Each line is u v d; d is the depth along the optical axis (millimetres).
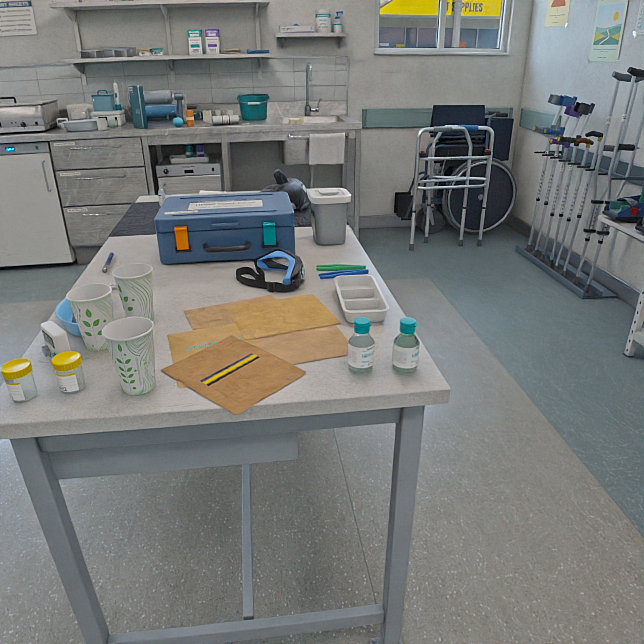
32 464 864
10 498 1725
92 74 3671
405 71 3932
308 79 3818
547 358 2509
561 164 3358
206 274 1333
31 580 1445
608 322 2841
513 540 1562
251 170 4114
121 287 1040
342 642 1290
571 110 3176
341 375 906
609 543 1540
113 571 1476
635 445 1934
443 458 1894
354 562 1504
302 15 3679
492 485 1769
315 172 4185
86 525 1626
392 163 4230
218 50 3504
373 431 2037
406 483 990
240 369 919
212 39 3471
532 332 2747
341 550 1542
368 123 4049
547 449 1926
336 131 3506
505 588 1417
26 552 1530
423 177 4044
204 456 938
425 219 4196
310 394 856
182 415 823
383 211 4398
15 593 1406
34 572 1469
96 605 1067
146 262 1418
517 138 4232
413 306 3046
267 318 1098
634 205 2659
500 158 4103
